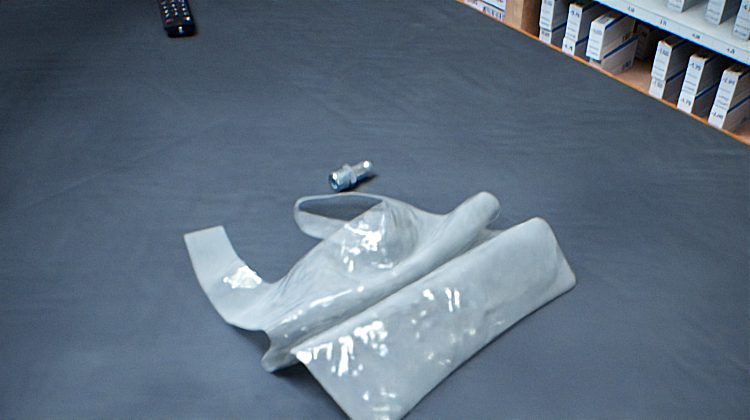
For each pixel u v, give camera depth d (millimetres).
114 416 752
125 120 1046
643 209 958
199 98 1081
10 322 822
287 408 762
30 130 1028
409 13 1238
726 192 981
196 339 814
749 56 1188
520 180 987
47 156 995
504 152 1022
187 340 813
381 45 1177
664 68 1319
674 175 1000
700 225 942
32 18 1203
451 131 1047
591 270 890
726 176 1001
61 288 854
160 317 831
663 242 922
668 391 786
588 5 1373
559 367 802
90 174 975
